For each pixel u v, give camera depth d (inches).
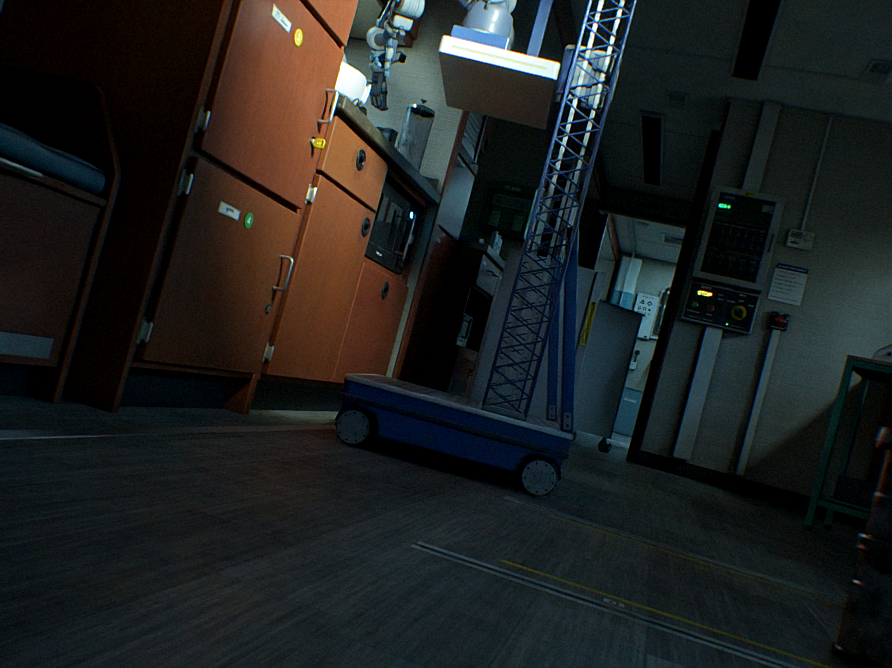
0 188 53.50
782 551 91.45
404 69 128.48
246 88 70.15
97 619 25.72
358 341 109.67
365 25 124.17
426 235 125.18
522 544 55.95
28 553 29.81
